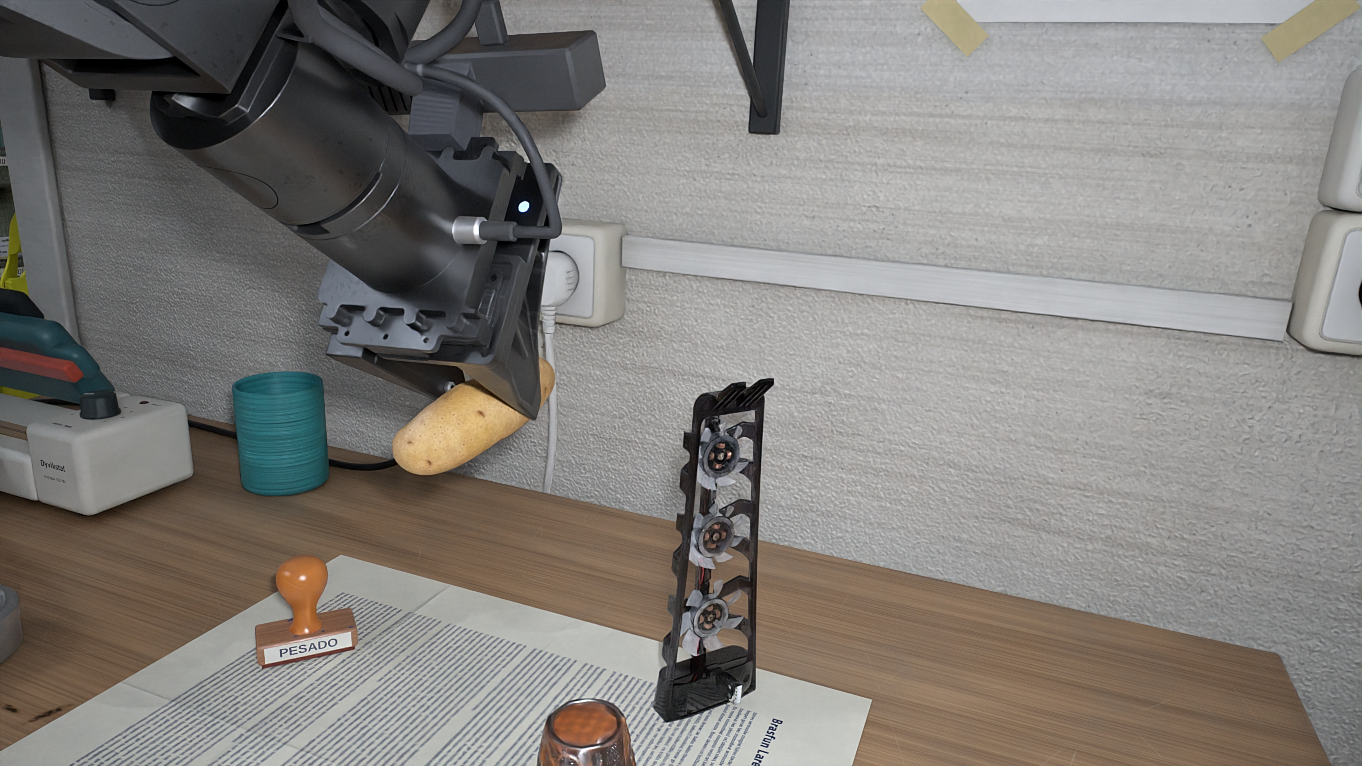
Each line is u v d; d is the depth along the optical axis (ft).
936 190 2.088
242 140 0.871
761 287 2.310
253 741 1.490
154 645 1.743
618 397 2.555
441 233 1.127
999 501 2.212
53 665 1.666
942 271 2.077
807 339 2.297
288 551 2.143
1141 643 1.934
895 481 2.302
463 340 1.152
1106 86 1.905
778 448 2.404
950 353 2.168
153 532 2.203
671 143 2.307
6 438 2.372
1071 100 1.936
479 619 1.890
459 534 2.278
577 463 2.666
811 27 2.104
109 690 1.600
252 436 2.390
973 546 2.265
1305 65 1.766
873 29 2.053
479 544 2.229
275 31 0.879
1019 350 2.105
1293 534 1.980
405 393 2.852
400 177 1.039
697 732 1.570
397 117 2.606
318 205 0.980
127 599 1.900
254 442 2.394
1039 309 2.017
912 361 2.208
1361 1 1.709
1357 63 1.735
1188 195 1.897
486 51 1.220
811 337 2.292
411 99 1.296
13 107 3.153
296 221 1.003
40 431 2.206
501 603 1.958
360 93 0.982
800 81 2.144
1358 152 1.647
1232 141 1.843
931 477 2.263
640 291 2.445
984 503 2.227
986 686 1.751
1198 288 1.933
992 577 2.266
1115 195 1.949
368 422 2.943
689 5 2.201
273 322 2.995
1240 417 1.963
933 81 2.032
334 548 2.170
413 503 2.447
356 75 1.062
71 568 2.014
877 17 2.044
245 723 1.533
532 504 2.480
